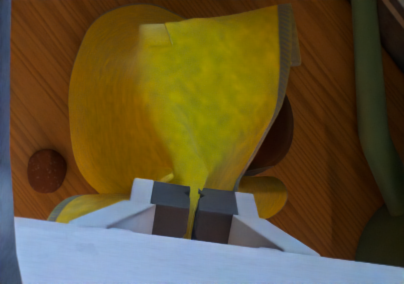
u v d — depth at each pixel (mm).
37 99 418
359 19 275
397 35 415
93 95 236
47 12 421
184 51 183
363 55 295
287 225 427
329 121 432
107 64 224
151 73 181
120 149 206
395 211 393
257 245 139
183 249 108
